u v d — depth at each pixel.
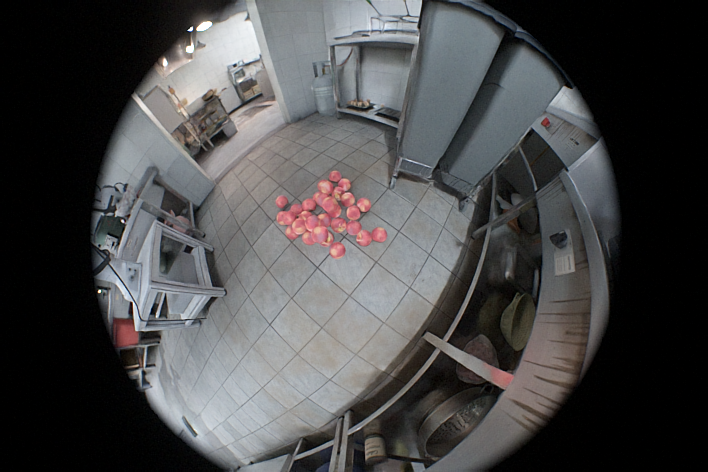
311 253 0.642
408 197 0.748
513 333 0.277
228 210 0.753
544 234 0.155
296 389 0.391
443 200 0.746
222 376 0.341
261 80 1.508
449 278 0.585
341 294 0.575
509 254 0.398
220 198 0.807
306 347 0.484
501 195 0.563
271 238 0.670
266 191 0.790
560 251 0.091
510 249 0.404
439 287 0.573
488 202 0.755
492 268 0.416
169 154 0.314
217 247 0.653
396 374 0.431
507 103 0.146
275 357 0.452
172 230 0.323
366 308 0.553
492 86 0.148
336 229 0.628
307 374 0.430
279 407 0.325
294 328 0.516
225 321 0.493
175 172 0.436
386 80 0.765
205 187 0.783
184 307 0.348
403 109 0.698
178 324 0.282
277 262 0.625
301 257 0.634
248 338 0.475
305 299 0.566
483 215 0.713
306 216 0.631
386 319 0.534
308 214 0.639
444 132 0.388
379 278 0.598
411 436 0.166
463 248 0.636
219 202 0.791
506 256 0.404
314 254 0.640
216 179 0.910
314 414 0.329
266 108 1.638
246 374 0.387
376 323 0.527
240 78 1.493
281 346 0.478
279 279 0.595
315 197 0.680
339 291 0.580
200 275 0.440
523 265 0.354
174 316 0.422
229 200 0.788
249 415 0.249
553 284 0.090
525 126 0.159
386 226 0.685
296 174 0.830
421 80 0.240
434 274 0.596
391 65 0.602
